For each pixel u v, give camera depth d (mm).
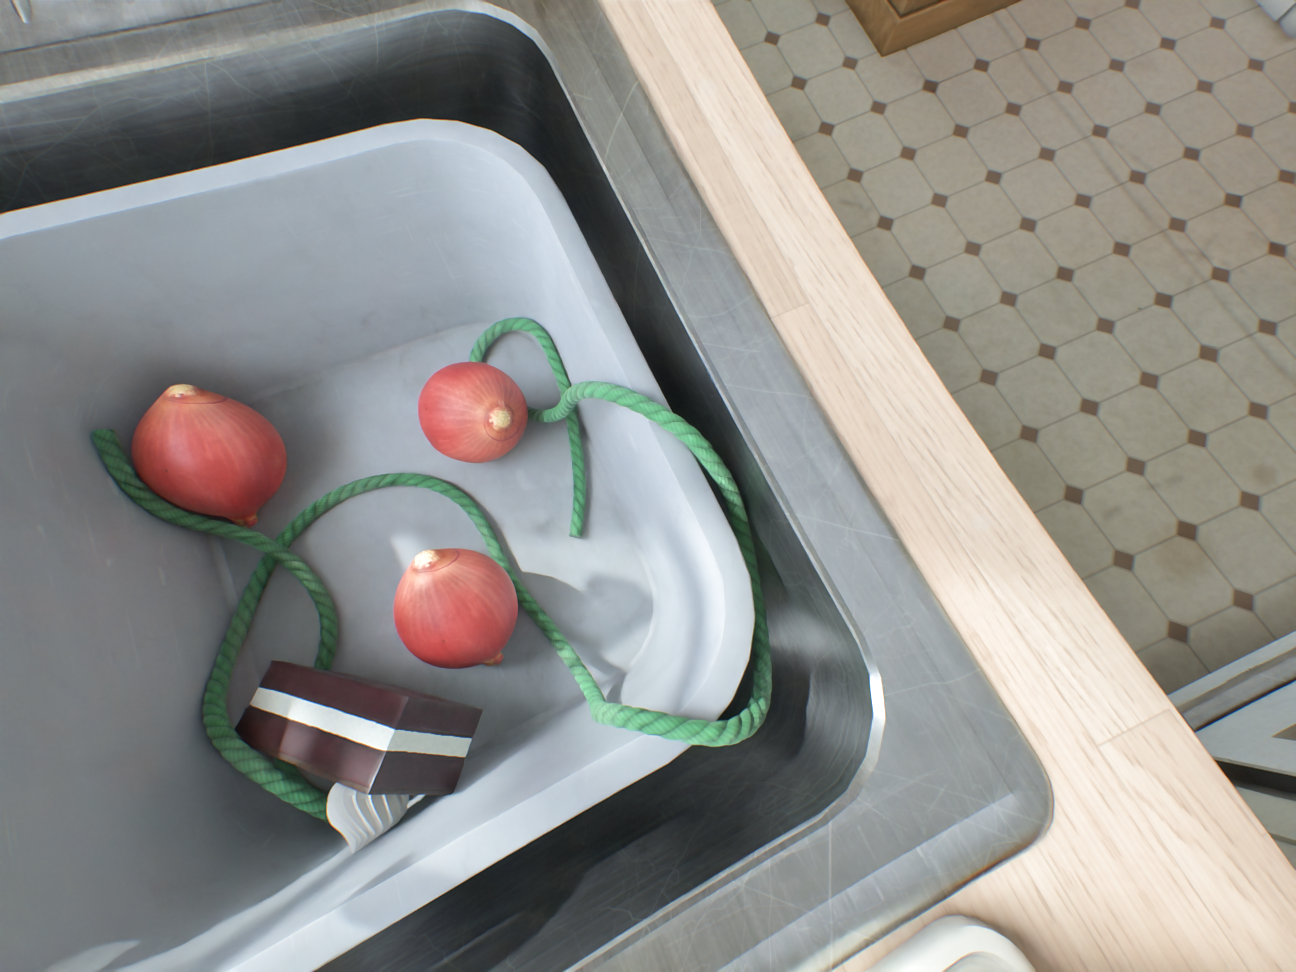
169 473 341
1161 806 226
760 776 273
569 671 382
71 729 269
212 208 310
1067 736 231
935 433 265
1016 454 1259
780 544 269
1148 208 1453
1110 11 1622
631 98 305
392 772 270
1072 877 218
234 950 230
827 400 267
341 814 274
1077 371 1322
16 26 302
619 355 290
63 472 322
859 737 235
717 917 205
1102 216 1442
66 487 319
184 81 303
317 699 303
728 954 203
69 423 337
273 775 300
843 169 1453
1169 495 1248
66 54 292
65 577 297
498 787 267
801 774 253
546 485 418
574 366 384
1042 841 220
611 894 234
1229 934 216
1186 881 220
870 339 277
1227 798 228
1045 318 1358
